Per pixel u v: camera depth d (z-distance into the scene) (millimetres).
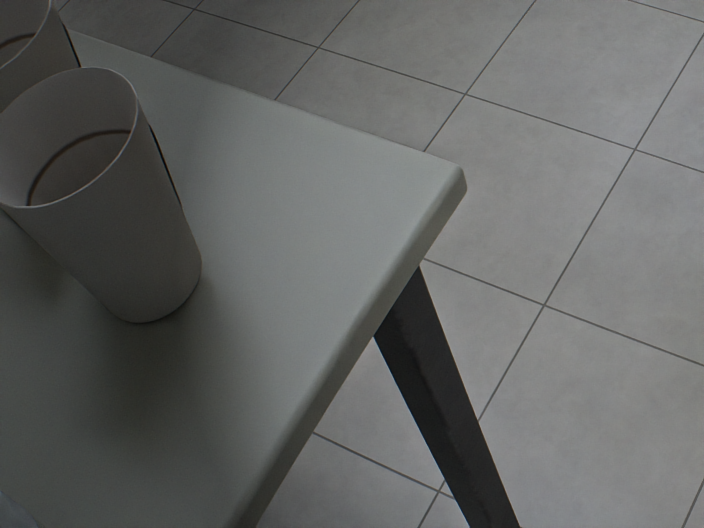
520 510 1292
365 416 1357
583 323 1442
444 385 752
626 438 1350
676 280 1483
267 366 523
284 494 1292
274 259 559
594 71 1700
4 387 509
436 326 706
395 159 598
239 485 486
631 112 1652
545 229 1527
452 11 1777
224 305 542
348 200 582
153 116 617
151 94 627
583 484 1314
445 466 866
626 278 1483
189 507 478
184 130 610
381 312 559
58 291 544
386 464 1321
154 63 643
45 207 424
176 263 519
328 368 525
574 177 1580
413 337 677
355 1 1792
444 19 1766
